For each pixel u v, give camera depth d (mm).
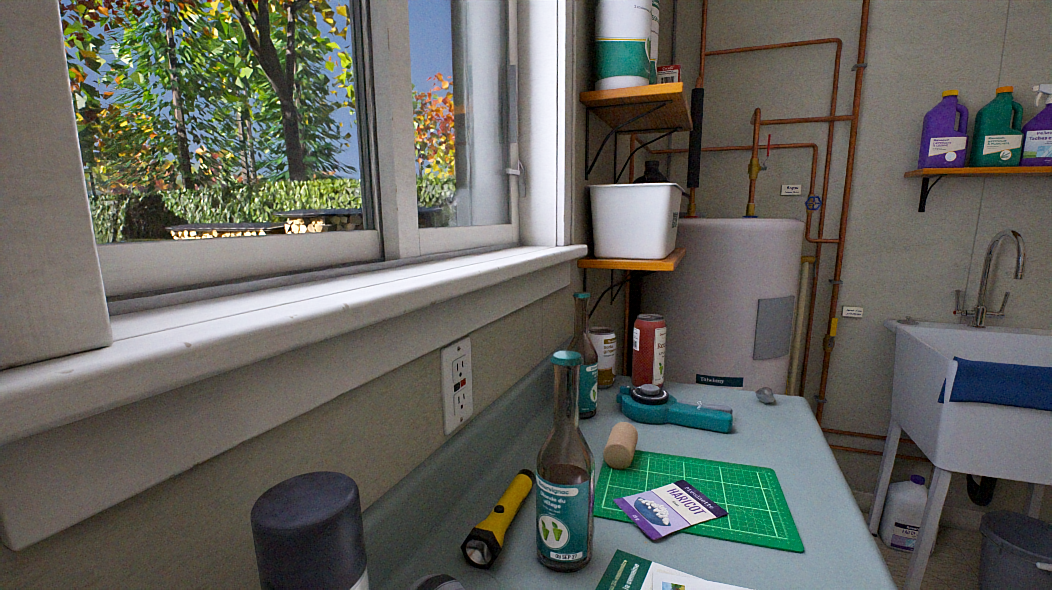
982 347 1548
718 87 1834
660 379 929
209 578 294
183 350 231
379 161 569
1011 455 1219
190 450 266
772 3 1709
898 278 1720
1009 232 1425
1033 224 1534
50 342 201
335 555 246
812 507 561
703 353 1485
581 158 1048
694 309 1476
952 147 1493
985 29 1487
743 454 691
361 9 539
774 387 1511
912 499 1632
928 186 1632
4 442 169
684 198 1963
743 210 1884
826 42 1635
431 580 373
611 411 851
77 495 215
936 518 1335
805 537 508
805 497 582
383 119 556
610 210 1042
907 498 1639
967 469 1269
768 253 1395
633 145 1525
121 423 231
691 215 1661
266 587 243
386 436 459
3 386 170
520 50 871
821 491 593
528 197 920
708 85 1846
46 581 215
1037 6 1424
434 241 653
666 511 550
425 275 488
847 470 1911
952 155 1497
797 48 1707
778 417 816
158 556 264
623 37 951
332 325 324
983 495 1454
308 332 305
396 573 455
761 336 1440
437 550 497
